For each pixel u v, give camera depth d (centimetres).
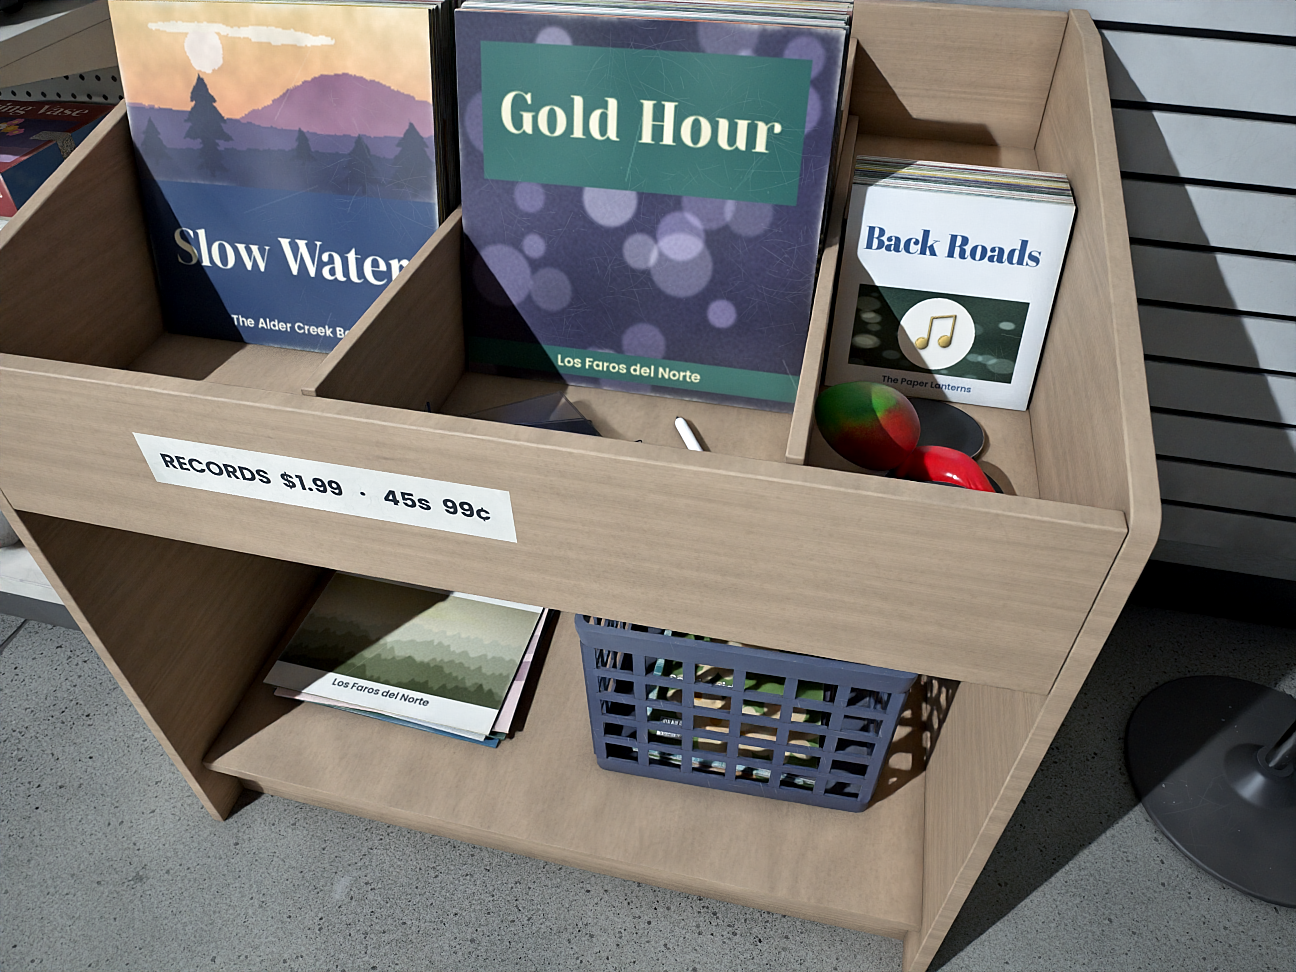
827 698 112.7
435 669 117.0
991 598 57.4
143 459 68.6
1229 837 110.5
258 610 117.5
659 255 77.7
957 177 77.3
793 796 103.7
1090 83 76.0
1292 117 91.1
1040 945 103.4
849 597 60.4
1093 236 67.9
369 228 82.6
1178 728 122.3
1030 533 53.2
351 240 83.6
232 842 114.1
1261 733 121.1
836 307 81.0
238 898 108.8
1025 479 74.6
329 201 82.4
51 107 109.6
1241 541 126.3
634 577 64.2
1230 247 100.2
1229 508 124.7
